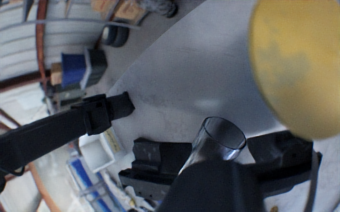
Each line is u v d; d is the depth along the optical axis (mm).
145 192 96
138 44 1415
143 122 307
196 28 172
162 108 256
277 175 58
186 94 214
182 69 207
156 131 285
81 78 1938
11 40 585
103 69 1973
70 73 1529
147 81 264
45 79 1761
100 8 823
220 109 183
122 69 1729
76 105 201
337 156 55
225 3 132
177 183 55
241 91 158
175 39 199
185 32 185
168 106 245
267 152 81
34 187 2735
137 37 1399
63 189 4194
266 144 84
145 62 255
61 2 516
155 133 289
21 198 1196
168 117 252
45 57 1485
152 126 289
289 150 53
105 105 266
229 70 161
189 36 183
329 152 70
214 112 191
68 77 1598
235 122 173
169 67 222
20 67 1116
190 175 55
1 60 593
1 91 853
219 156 64
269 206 145
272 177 59
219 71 170
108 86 2118
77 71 1619
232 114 173
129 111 311
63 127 158
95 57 1816
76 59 1607
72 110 183
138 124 323
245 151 170
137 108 308
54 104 2494
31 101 2213
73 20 727
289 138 63
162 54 224
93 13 1342
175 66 214
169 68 222
